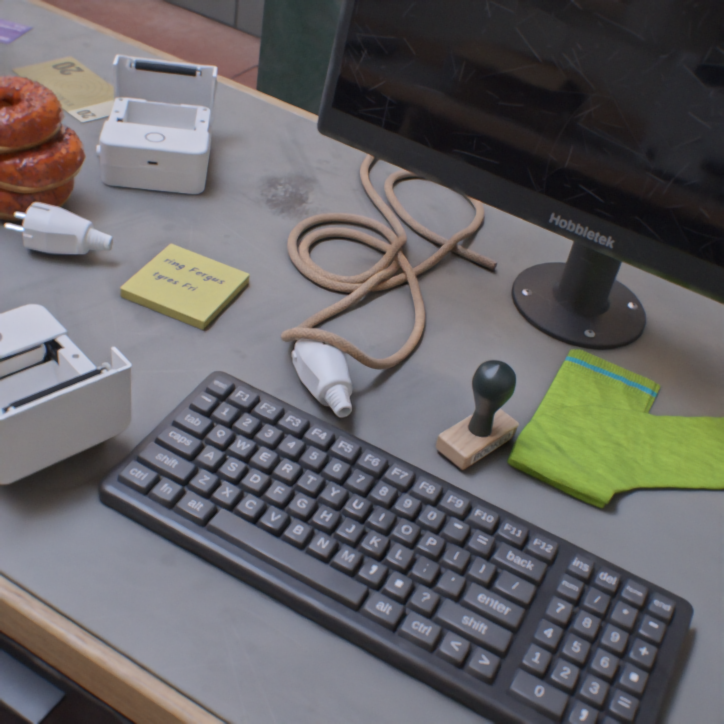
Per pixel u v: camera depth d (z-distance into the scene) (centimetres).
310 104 302.4
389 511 63.2
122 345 75.0
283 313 80.9
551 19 68.5
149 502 62.1
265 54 301.5
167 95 98.5
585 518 68.5
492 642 57.1
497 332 83.2
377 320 82.0
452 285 87.4
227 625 57.8
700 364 84.0
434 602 58.6
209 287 80.5
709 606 64.2
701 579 65.8
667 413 78.4
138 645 55.9
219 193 93.2
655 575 65.5
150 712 54.7
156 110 96.3
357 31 75.6
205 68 96.9
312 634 58.2
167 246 85.5
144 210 89.2
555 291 87.0
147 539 61.6
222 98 107.9
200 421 66.8
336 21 283.4
